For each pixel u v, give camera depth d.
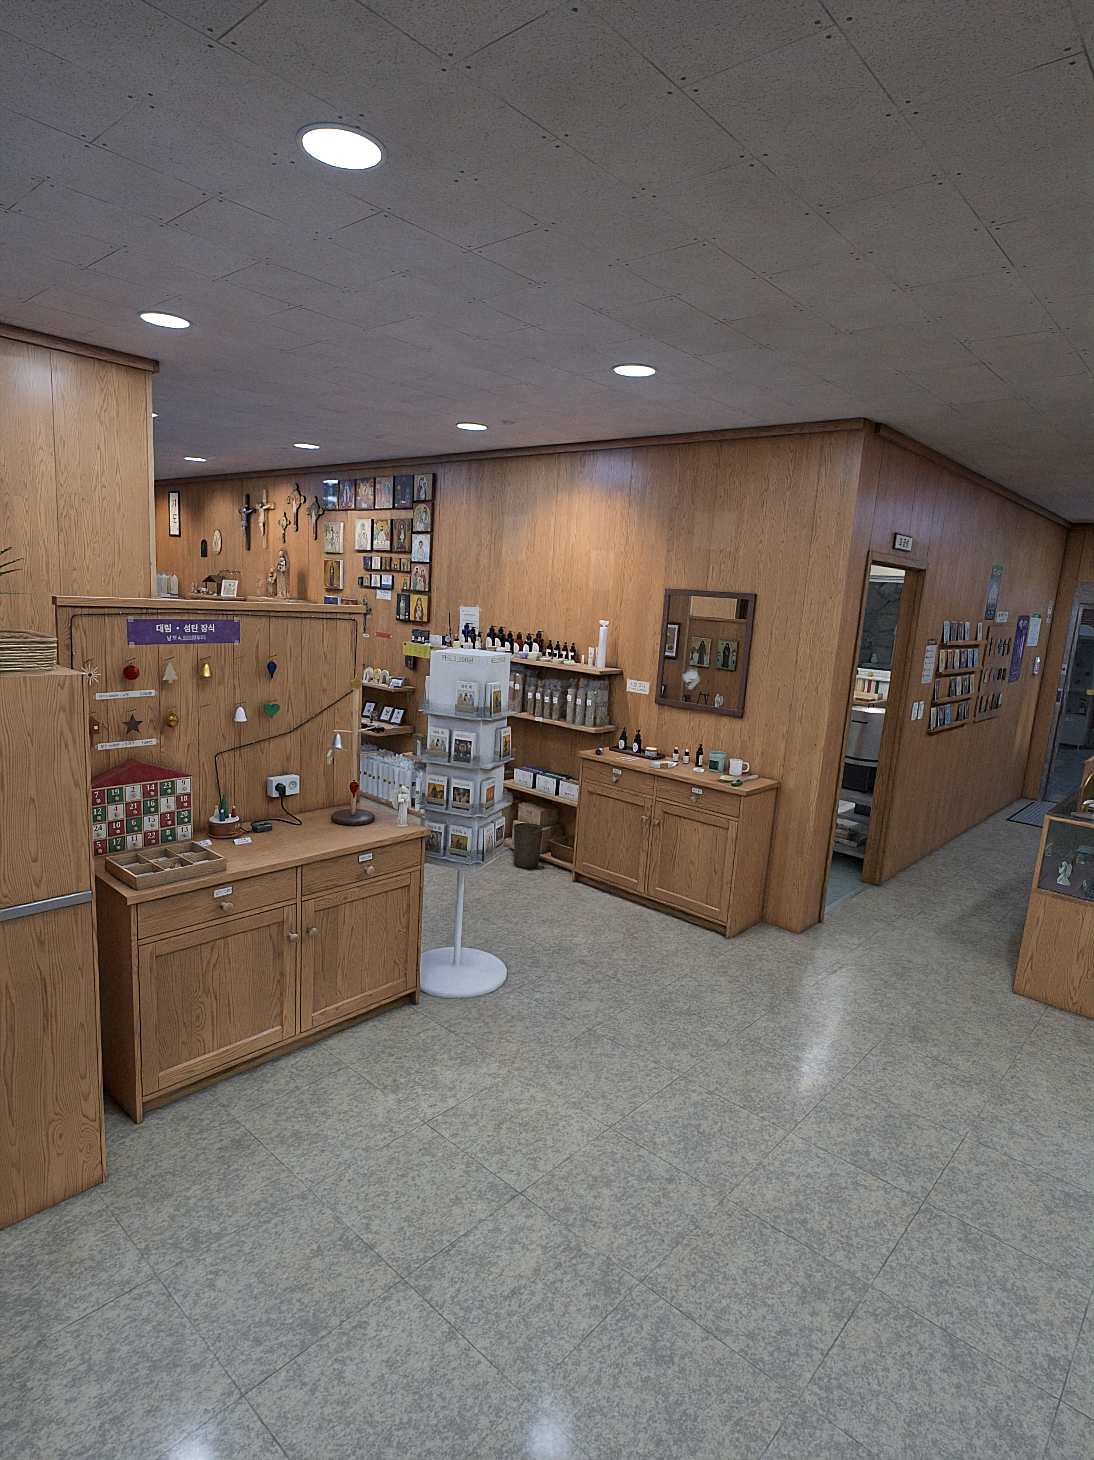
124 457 3.829
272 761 3.377
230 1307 2.043
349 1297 2.093
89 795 2.208
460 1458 1.726
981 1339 2.090
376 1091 2.937
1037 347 2.843
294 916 3.003
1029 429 4.084
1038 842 6.777
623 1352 1.991
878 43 1.366
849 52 1.393
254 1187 2.444
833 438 4.192
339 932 3.181
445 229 2.199
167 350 3.639
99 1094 2.369
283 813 3.458
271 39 1.457
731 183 1.857
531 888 5.008
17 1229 2.237
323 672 3.485
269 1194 2.421
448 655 3.482
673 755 4.906
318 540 7.398
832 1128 2.895
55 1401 1.789
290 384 4.147
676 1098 3.010
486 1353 1.965
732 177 1.831
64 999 2.250
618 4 1.315
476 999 3.631
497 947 4.164
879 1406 1.897
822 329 2.801
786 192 1.882
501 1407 1.838
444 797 3.563
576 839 5.111
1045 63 1.389
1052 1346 2.083
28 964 2.166
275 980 3.000
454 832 3.570
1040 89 1.458
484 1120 2.817
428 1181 2.514
